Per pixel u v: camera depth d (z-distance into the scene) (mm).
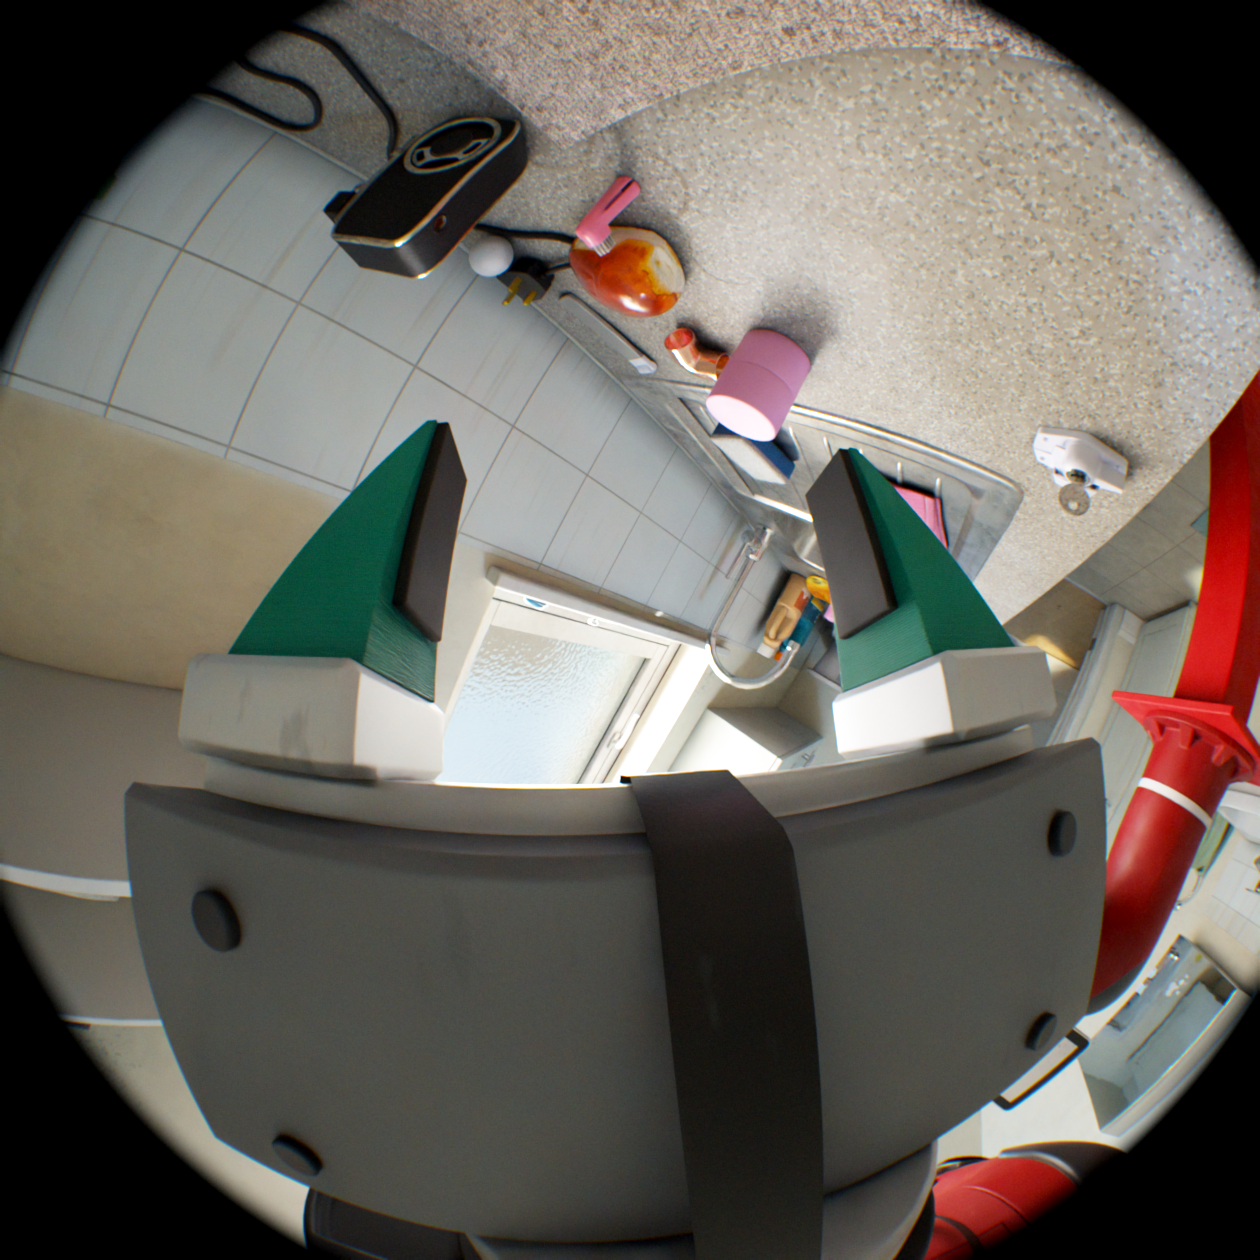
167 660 252
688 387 450
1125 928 172
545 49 61
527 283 310
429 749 53
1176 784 199
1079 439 155
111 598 178
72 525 118
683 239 211
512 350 413
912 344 202
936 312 163
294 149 105
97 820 100
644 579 822
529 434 493
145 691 225
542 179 179
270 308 200
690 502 811
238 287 163
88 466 117
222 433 226
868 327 213
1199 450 388
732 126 103
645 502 718
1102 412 127
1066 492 170
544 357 447
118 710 180
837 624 69
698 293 270
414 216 132
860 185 110
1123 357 87
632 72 75
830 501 69
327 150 125
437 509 54
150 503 192
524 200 207
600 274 227
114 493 153
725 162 130
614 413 572
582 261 226
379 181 121
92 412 98
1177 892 145
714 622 973
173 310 123
